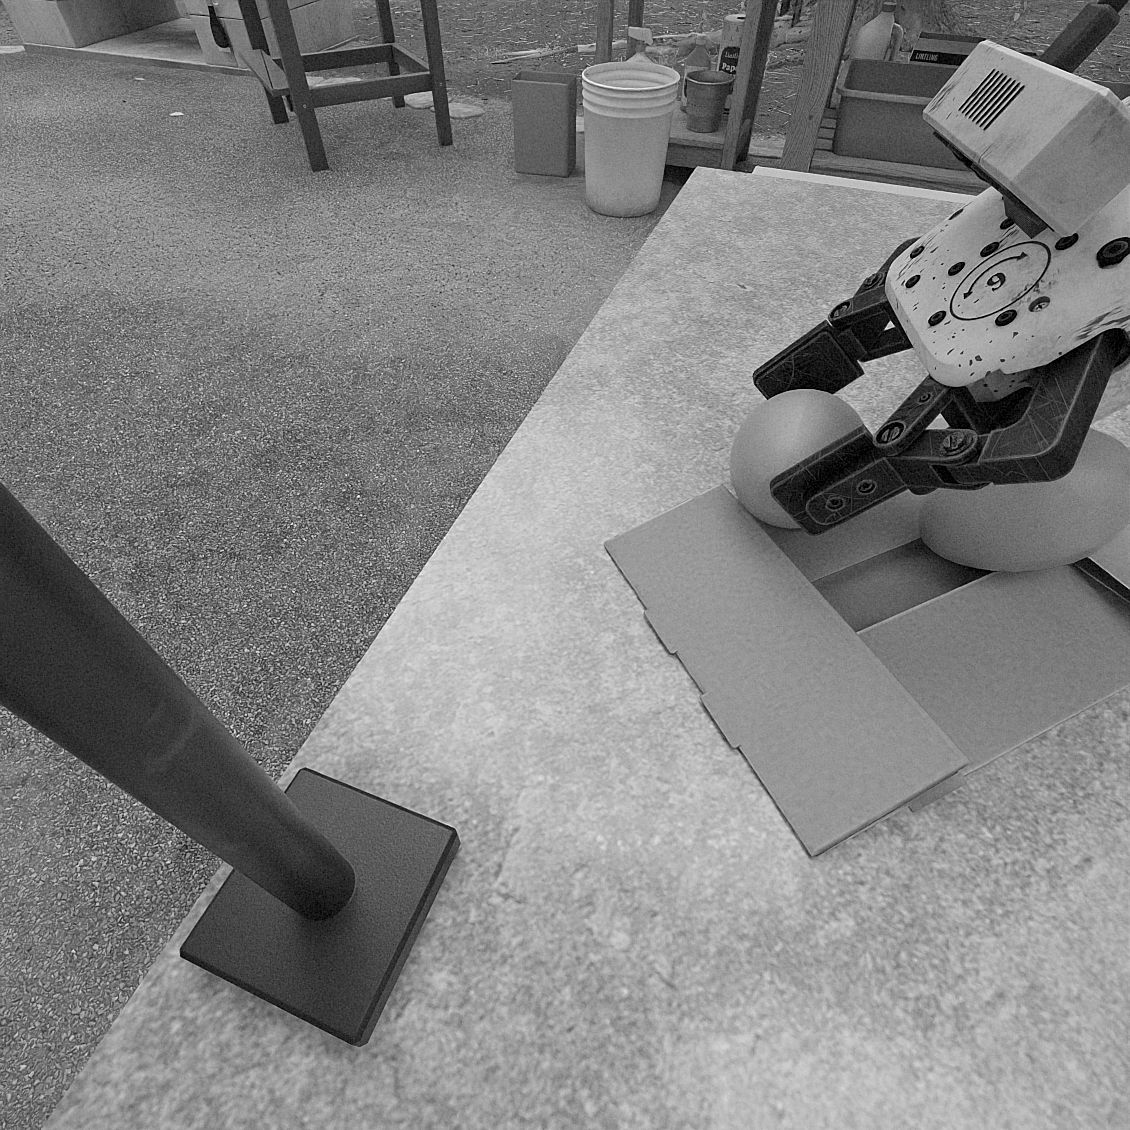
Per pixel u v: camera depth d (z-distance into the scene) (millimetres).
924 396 214
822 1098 172
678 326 420
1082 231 190
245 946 183
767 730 233
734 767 230
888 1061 177
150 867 868
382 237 2097
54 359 1637
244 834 133
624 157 2051
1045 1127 168
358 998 175
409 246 2057
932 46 2054
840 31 1734
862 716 230
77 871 865
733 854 211
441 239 2090
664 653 260
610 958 192
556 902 202
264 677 1055
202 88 3137
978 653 255
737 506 292
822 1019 183
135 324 1750
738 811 220
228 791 122
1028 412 190
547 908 201
